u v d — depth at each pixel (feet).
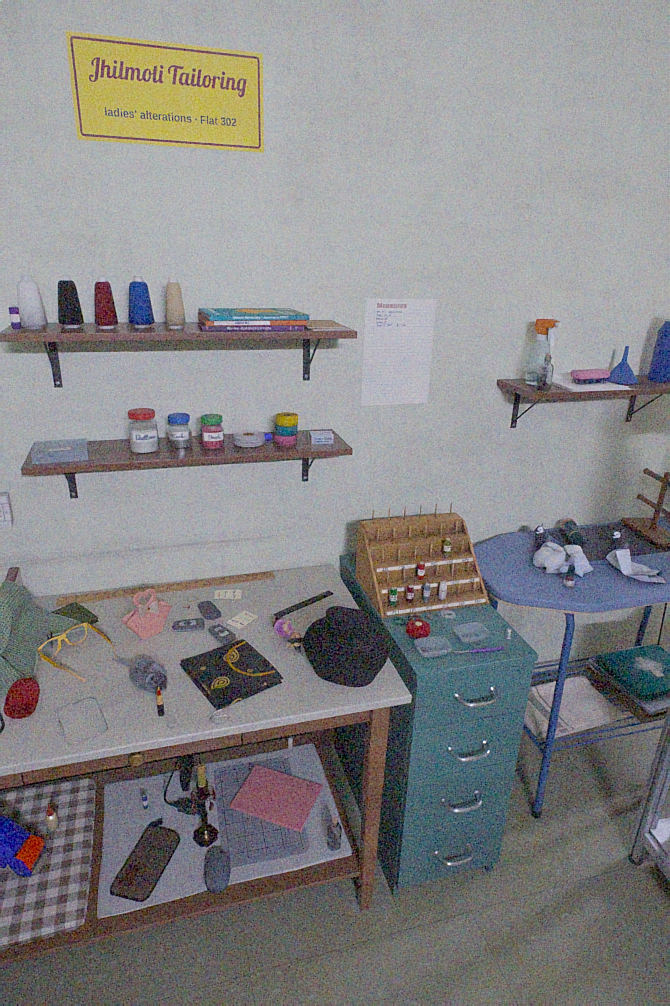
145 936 5.384
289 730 4.645
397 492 6.479
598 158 5.745
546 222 5.836
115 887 5.244
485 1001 4.997
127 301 5.092
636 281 6.335
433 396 6.182
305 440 5.610
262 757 6.705
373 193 5.311
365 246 5.457
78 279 4.934
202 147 4.829
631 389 6.022
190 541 6.037
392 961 5.256
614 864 6.152
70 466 4.817
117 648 5.068
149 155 4.756
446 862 5.503
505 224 5.733
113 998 4.938
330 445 5.493
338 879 5.475
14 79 4.363
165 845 5.620
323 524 6.376
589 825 6.563
